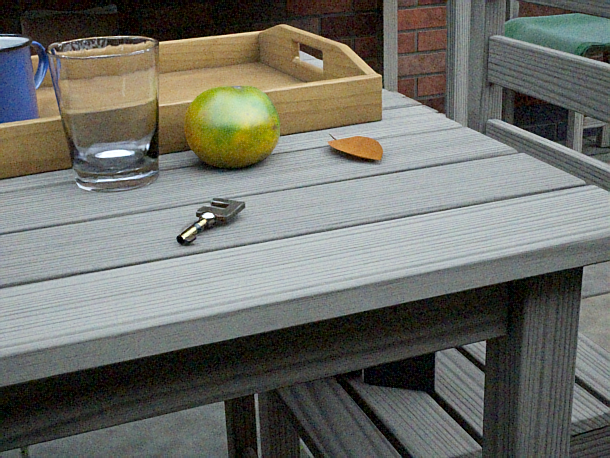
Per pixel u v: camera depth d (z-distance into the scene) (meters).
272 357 0.602
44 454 1.661
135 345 0.512
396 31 2.913
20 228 0.660
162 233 0.637
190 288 0.552
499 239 0.605
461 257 0.580
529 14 3.150
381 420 0.918
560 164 1.092
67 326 0.511
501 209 0.657
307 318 0.546
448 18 2.488
